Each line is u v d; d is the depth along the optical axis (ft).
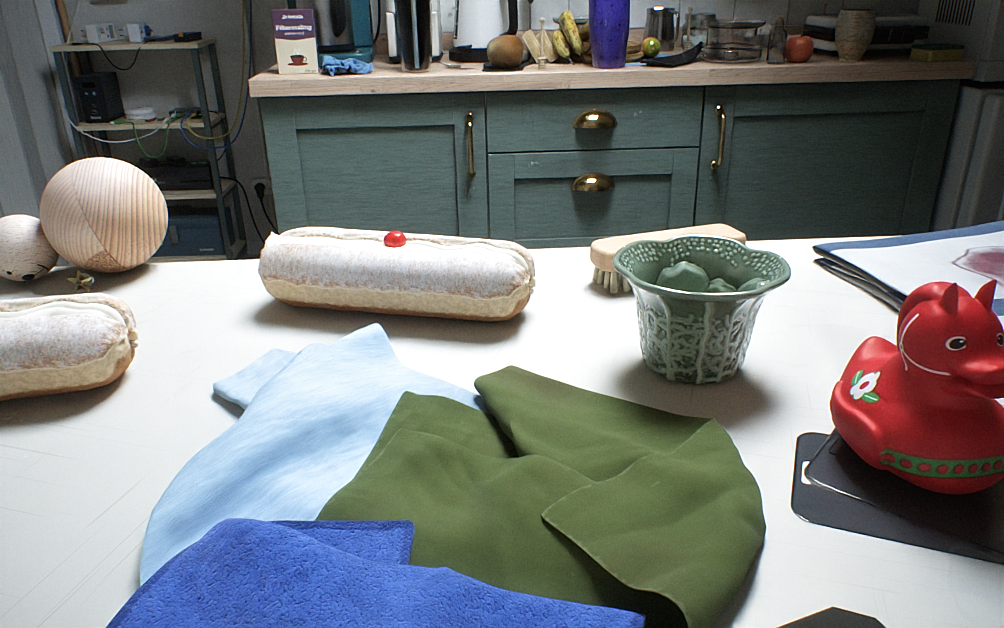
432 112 5.719
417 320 1.724
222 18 9.665
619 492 1.084
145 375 1.513
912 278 1.796
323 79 5.510
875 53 6.309
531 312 1.752
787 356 1.537
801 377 1.459
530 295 1.719
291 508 1.096
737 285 1.498
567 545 0.993
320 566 0.930
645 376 1.473
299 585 0.912
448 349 1.591
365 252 1.670
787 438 1.275
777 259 1.438
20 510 1.140
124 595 0.981
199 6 9.594
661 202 6.132
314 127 5.713
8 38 8.956
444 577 0.926
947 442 1.062
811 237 6.329
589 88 5.649
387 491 1.115
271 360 1.549
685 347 1.389
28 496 1.170
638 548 0.977
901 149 6.073
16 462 1.252
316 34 5.765
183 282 1.958
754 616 0.931
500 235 6.136
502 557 0.998
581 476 1.106
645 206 6.138
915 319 1.089
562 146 5.878
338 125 5.717
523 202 6.065
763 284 1.398
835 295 1.810
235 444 1.150
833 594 0.961
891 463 1.110
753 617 0.930
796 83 5.801
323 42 5.912
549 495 1.061
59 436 1.320
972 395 1.037
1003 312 1.598
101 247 1.882
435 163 5.900
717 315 1.343
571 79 5.612
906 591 0.963
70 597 0.980
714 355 1.391
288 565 0.932
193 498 1.070
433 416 1.289
